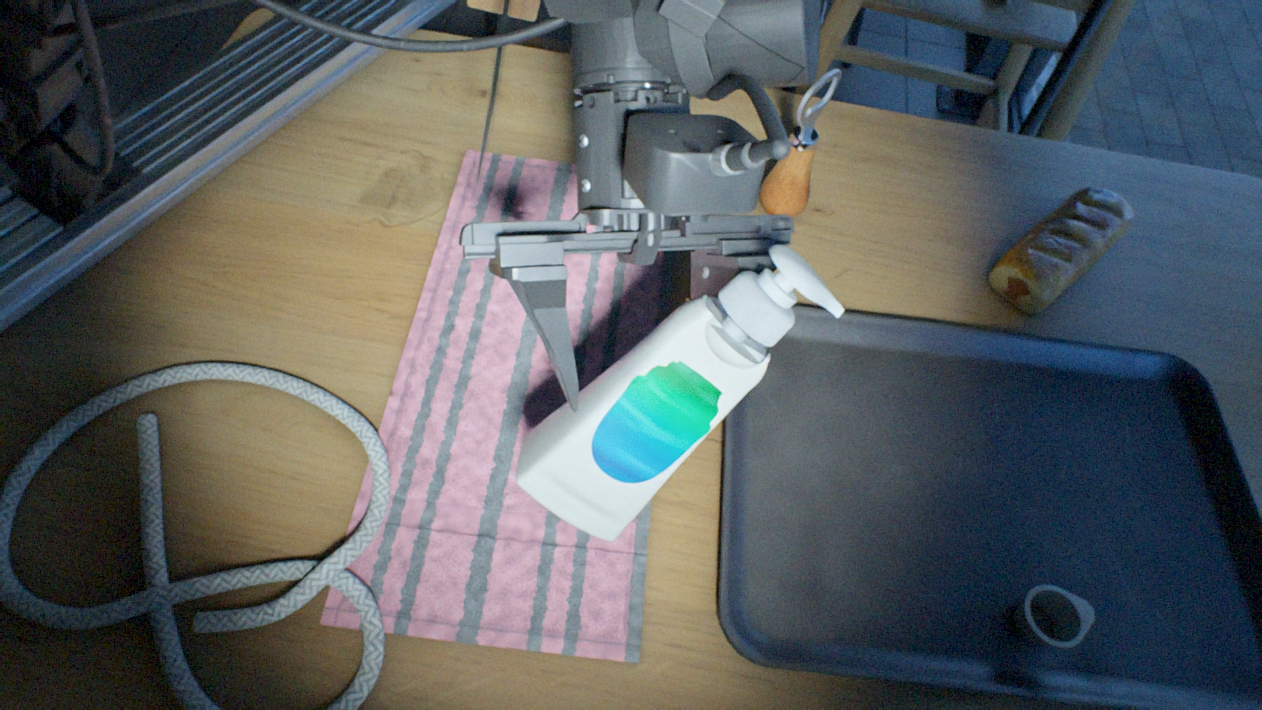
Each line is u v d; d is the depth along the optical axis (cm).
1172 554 50.8
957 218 67.0
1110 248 66.3
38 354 54.1
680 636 46.4
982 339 58.2
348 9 73.7
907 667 45.2
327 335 56.5
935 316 61.0
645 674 45.1
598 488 37.9
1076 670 46.3
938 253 64.6
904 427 54.8
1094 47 110.2
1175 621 48.4
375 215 63.0
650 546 49.4
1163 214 69.0
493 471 51.0
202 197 63.0
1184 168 72.7
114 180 58.5
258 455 51.0
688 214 28.7
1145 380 58.4
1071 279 60.7
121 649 44.0
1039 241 61.2
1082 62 112.3
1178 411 57.0
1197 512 52.6
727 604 45.8
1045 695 44.0
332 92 70.9
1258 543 50.4
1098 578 49.6
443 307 57.9
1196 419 56.2
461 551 48.0
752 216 39.1
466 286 59.1
